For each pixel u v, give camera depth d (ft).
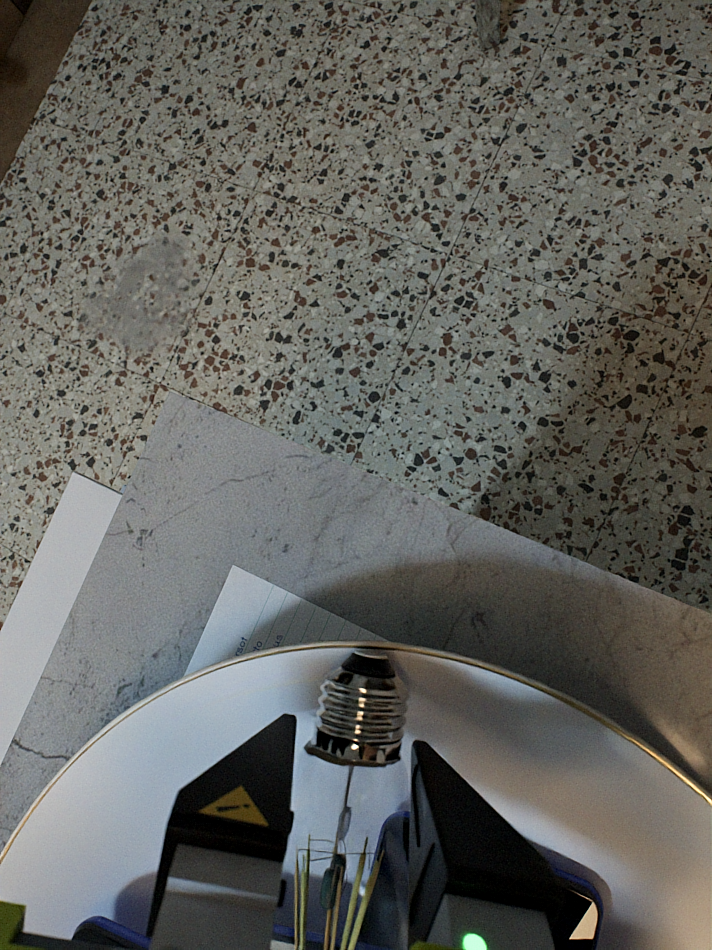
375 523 0.909
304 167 4.250
